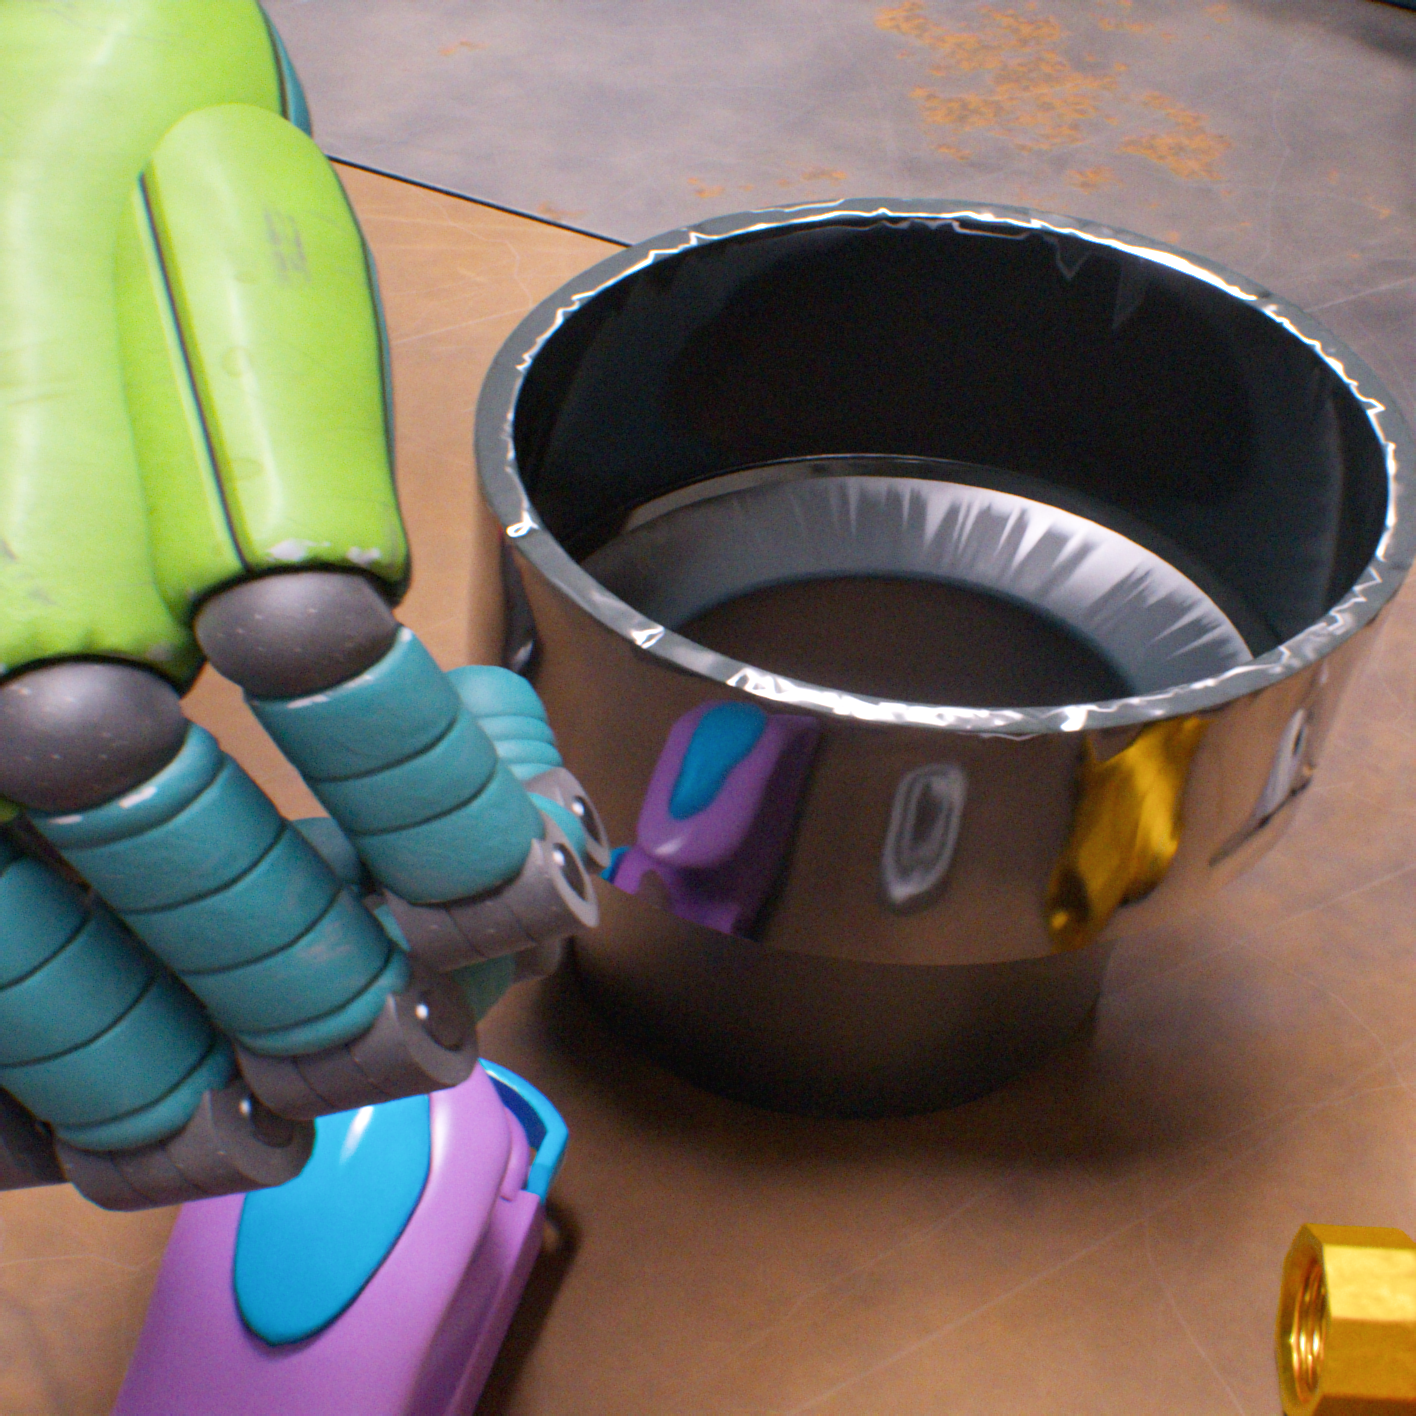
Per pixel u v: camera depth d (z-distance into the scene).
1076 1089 0.485
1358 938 0.512
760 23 0.678
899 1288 0.457
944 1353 0.450
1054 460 0.470
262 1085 0.288
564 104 0.651
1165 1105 0.485
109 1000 0.282
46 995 0.278
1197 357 0.439
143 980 0.285
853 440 0.471
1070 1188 0.472
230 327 0.273
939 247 0.438
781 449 0.469
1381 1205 0.476
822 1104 0.473
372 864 0.279
